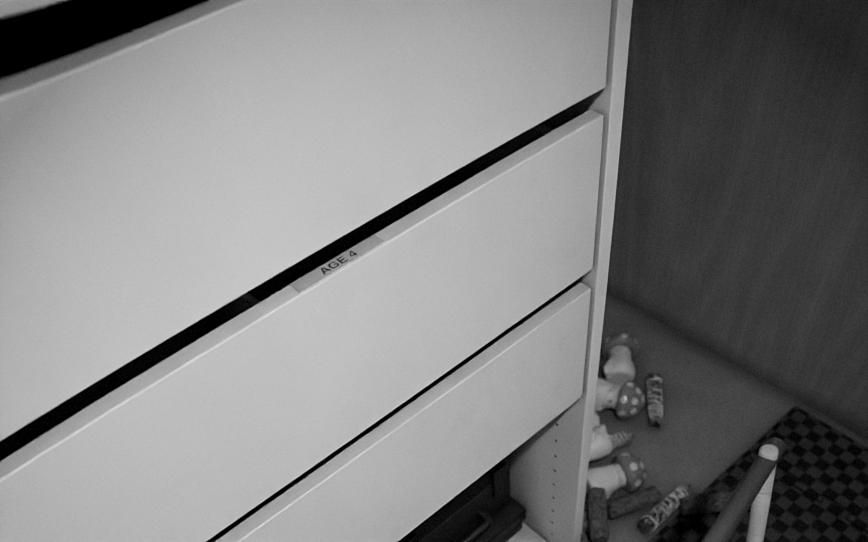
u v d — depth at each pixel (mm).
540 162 626
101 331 447
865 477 1454
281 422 595
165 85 389
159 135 403
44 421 585
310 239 513
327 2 422
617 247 1724
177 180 425
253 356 538
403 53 476
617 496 1498
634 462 1445
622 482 1460
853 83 1141
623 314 1792
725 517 809
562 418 992
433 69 499
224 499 601
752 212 1410
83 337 441
